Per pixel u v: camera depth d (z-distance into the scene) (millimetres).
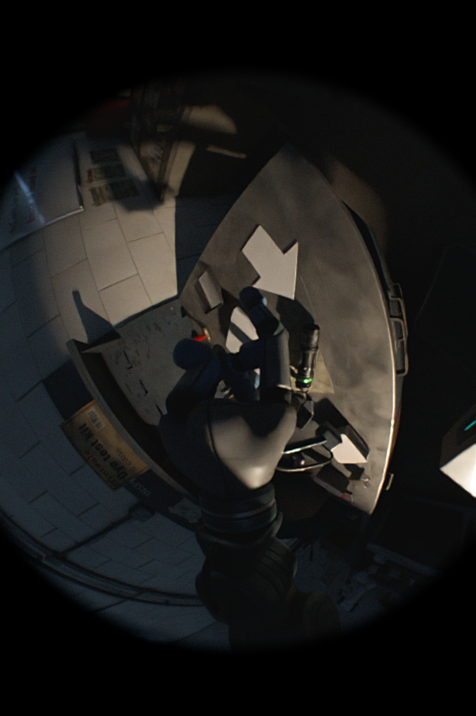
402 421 885
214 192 701
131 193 480
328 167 426
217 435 76
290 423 95
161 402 612
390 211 387
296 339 300
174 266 664
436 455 630
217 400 88
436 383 578
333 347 244
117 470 364
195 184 570
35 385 319
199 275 404
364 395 232
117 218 477
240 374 155
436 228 258
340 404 288
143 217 549
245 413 88
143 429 561
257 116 201
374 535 735
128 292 557
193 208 694
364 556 875
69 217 323
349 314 193
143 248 574
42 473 267
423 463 752
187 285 527
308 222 157
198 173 493
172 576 464
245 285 322
